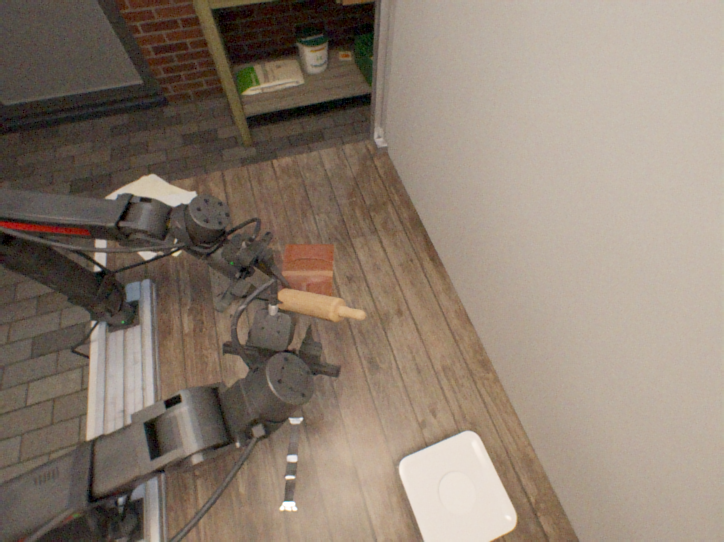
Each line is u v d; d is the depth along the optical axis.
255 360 0.511
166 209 0.554
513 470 0.761
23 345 1.627
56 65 2.177
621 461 0.533
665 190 0.367
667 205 0.369
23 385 1.543
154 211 0.534
